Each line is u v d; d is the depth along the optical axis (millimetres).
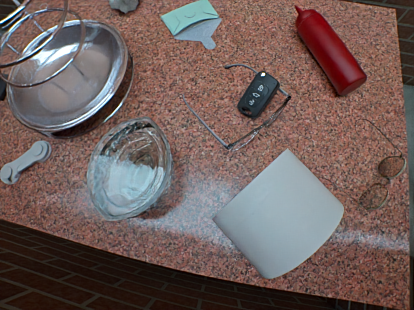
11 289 398
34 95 414
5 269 472
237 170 373
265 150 379
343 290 315
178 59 434
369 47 423
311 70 414
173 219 358
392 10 446
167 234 352
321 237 217
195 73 424
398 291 310
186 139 391
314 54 399
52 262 596
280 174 238
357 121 383
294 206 227
